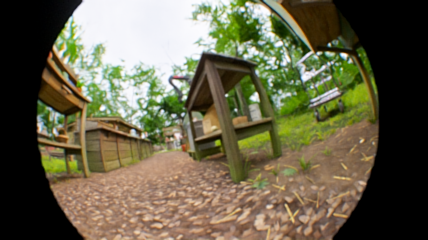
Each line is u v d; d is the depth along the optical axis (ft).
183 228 0.491
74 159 2.803
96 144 2.246
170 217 0.647
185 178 1.949
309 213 0.203
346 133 0.552
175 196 1.146
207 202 0.929
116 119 13.489
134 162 5.066
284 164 1.272
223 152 4.201
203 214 0.701
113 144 3.425
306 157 1.050
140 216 0.562
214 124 2.890
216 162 2.948
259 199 0.726
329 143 0.859
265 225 0.355
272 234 0.236
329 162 0.510
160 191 1.316
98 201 0.466
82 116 1.469
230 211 0.679
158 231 0.403
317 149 1.022
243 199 0.829
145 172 2.703
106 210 0.394
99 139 2.382
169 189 1.407
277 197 0.624
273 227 0.297
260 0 0.629
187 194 1.197
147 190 1.321
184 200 1.024
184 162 3.951
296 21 0.468
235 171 1.320
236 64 2.053
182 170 2.687
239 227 0.432
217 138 4.273
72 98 0.908
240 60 1.976
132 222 0.416
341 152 0.413
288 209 0.389
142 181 1.804
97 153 2.172
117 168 3.190
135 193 1.128
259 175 1.276
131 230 0.296
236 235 0.352
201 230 0.466
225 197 0.960
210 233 0.422
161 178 2.065
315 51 0.885
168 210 0.774
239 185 1.193
